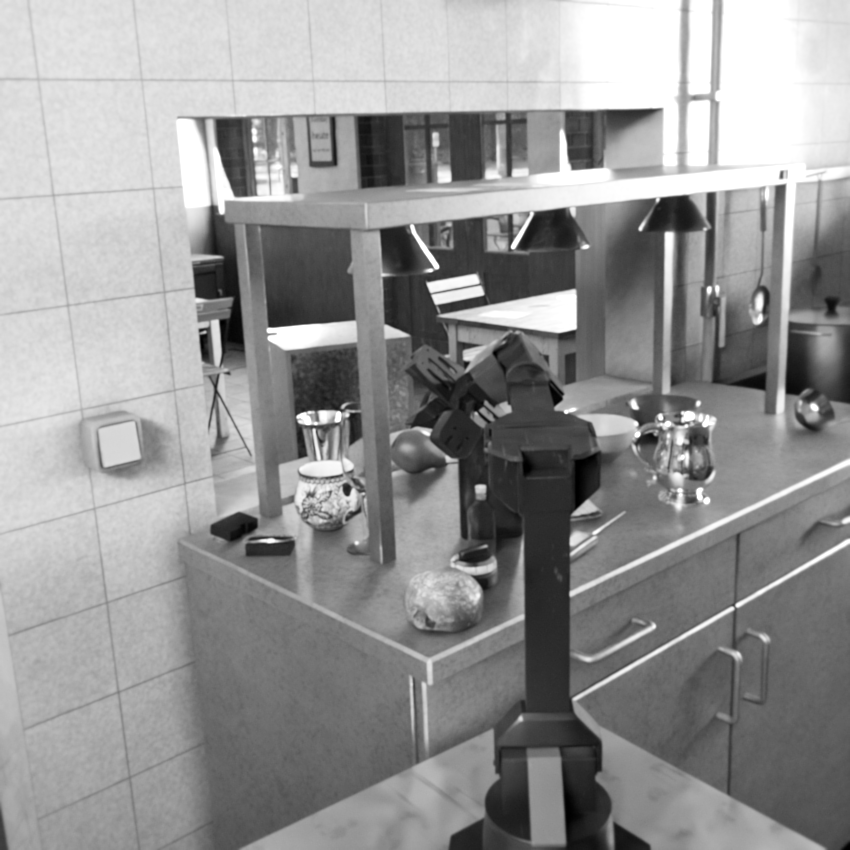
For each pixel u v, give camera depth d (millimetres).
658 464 1653
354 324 4207
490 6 1907
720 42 2306
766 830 1096
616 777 1197
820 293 2906
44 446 1478
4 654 1520
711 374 2502
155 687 1668
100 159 1464
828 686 1999
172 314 1579
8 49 1357
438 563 1476
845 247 2959
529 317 4825
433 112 1927
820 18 2669
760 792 1880
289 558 1517
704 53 2364
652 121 2331
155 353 1570
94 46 1432
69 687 1566
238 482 1867
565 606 940
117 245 1502
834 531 1906
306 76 1668
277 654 1476
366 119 7129
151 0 1475
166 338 1579
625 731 1548
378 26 1746
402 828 1125
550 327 4551
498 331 4767
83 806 1616
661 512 1635
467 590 1273
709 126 2360
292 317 8067
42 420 1470
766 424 2092
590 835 974
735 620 1718
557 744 985
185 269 1581
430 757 1268
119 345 1529
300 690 1450
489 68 1930
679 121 2344
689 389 2401
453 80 1876
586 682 1461
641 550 1490
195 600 1631
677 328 2472
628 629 1509
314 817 1150
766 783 1890
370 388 1415
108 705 1616
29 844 1625
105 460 1493
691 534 1541
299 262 7851
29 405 1454
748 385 2649
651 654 1564
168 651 1673
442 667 1218
